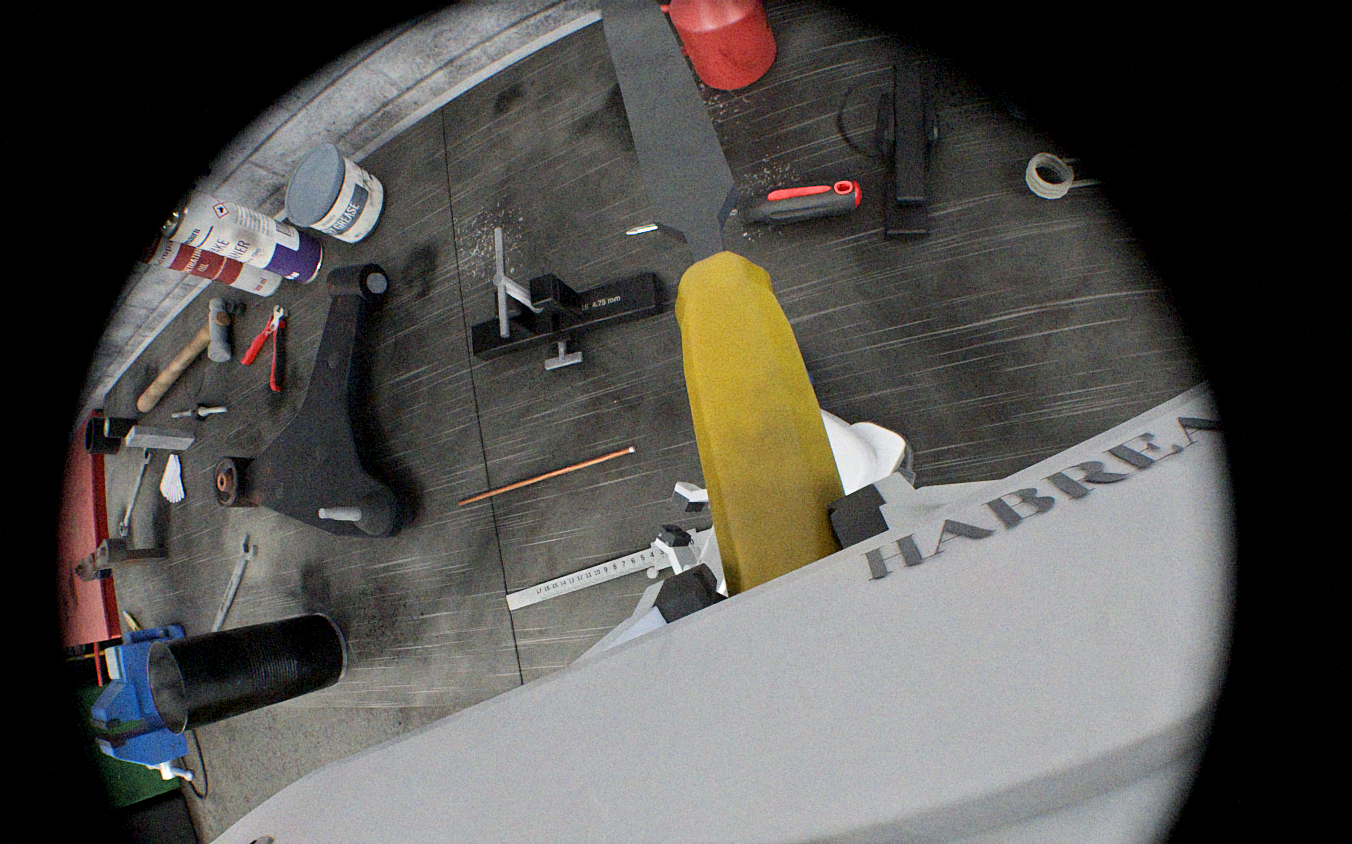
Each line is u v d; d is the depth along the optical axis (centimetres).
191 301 75.4
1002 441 35.9
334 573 63.7
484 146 50.8
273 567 68.9
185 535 78.9
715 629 5.4
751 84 40.1
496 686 55.0
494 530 53.5
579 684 6.1
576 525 49.8
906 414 38.3
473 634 55.7
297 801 8.1
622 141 45.0
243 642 52.9
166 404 79.8
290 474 60.5
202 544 76.6
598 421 48.1
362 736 193.3
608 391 47.5
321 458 57.8
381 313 57.6
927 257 36.7
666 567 46.7
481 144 50.9
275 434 66.8
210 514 75.0
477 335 50.2
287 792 8.8
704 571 11.0
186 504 78.1
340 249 59.9
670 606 10.1
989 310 35.4
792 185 37.4
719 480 10.7
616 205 45.8
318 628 61.7
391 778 6.8
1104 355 32.6
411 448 57.1
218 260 56.0
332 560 63.7
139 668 74.8
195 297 74.8
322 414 57.5
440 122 52.9
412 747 7.4
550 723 5.6
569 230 47.7
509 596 53.0
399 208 55.8
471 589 55.3
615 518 48.2
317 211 50.4
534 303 41.6
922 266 36.9
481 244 51.7
